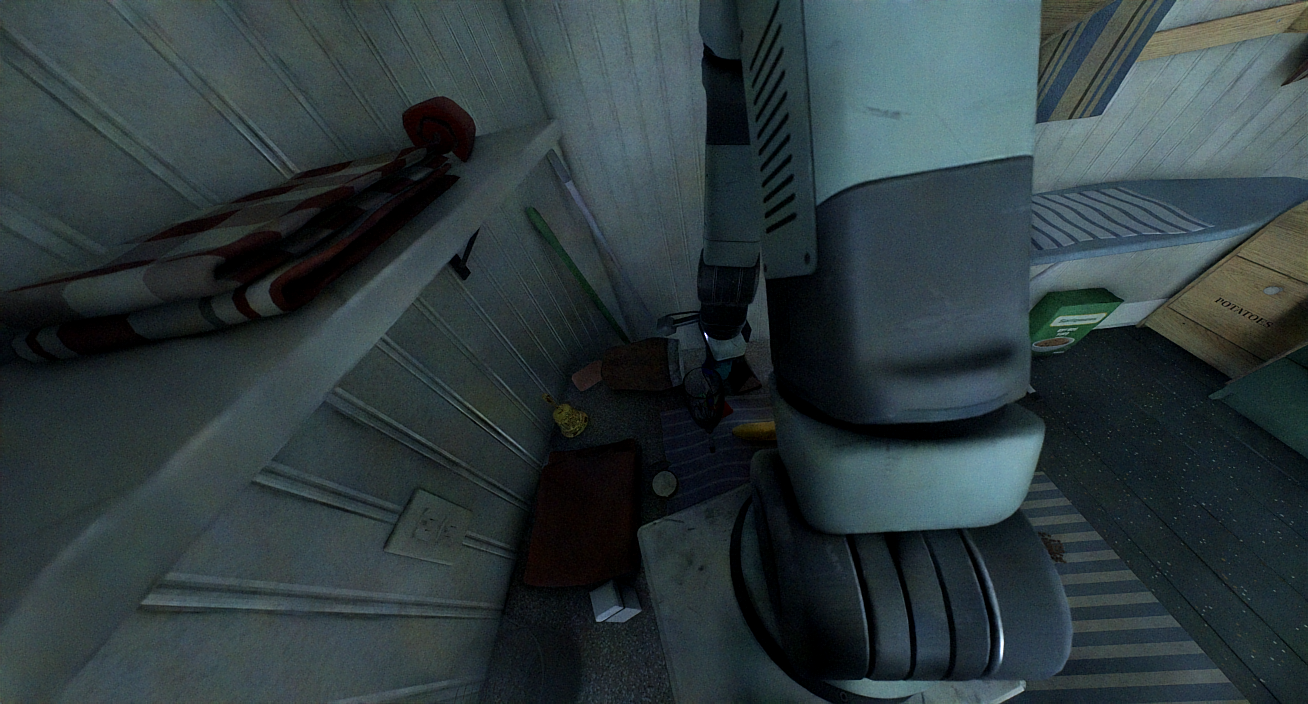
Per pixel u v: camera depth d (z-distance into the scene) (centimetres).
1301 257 116.2
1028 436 10.7
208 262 13.1
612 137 100.3
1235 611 94.1
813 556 14.0
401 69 45.2
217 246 15.7
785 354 13.8
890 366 10.6
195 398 11.5
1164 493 115.5
